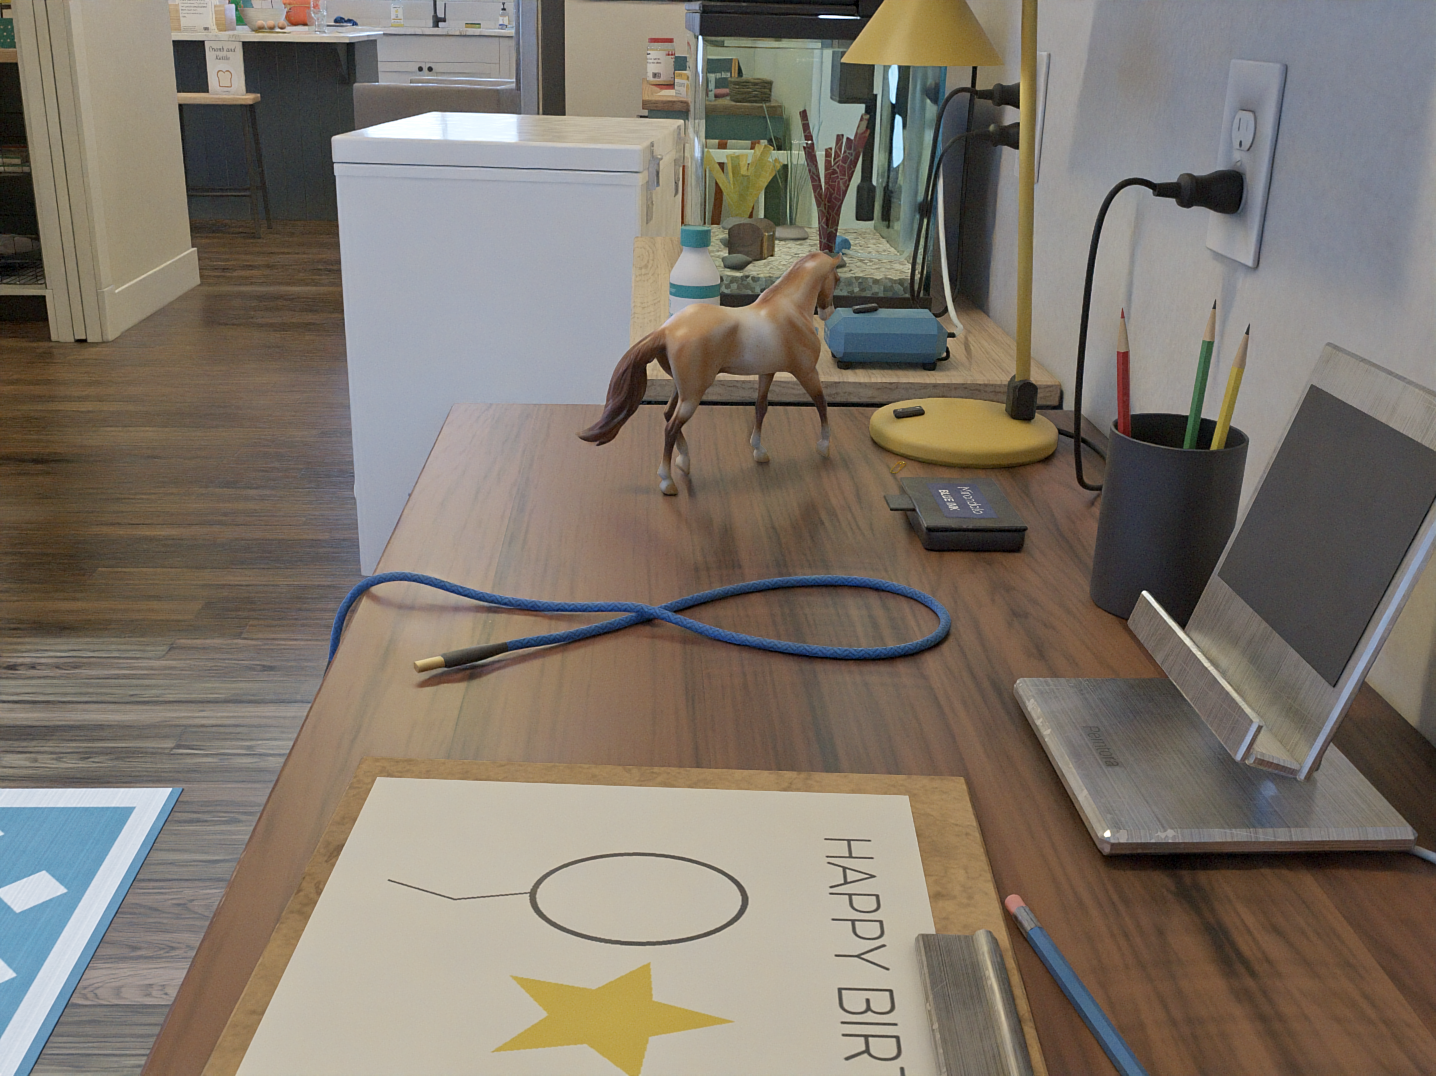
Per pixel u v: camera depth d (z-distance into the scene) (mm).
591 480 1022
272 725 2220
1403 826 577
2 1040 1525
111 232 4695
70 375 4215
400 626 777
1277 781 611
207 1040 464
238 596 2693
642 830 580
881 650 751
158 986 1625
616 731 671
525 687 712
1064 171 1301
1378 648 549
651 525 938
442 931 513
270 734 2193
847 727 681
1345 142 777
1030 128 1050
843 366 1312
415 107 6238
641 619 787
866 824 588
